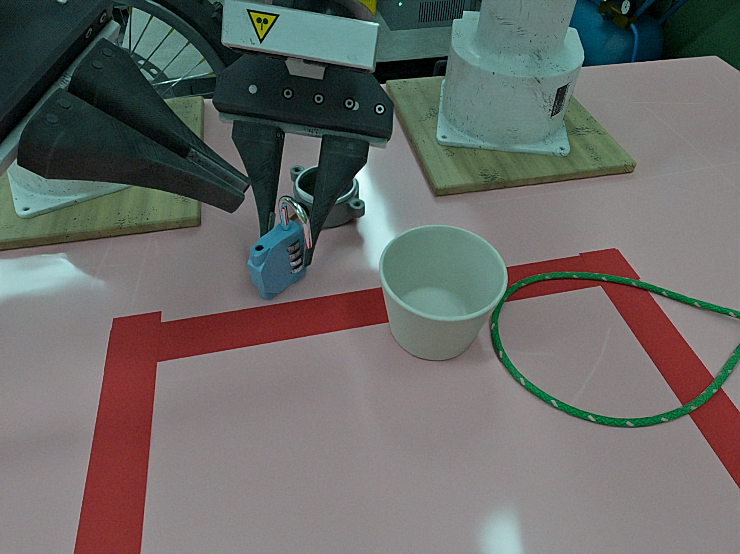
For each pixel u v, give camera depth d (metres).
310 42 0.278
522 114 0.442
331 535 0.256
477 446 0.289
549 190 0.451
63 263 0.379
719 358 0.333
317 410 0.302
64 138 0.207
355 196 0.404
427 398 0.309
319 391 0.311
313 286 0.369
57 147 0.206
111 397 0.305
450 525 0.260
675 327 0.349
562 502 0.269
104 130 0.220
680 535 0.259
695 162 0.485
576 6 1.928
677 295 0.363
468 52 0.446
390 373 0.320
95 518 0.259
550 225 0.419
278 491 0.270
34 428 0.291
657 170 0.475
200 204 0.420
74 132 0.210
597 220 0.425
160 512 0.261
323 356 0.328
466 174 0.447
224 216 0.419
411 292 0.357
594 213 0.431
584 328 0.348
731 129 0.527
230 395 0.308
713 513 0.267
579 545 0.255
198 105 0.517
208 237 0.401
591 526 0.261
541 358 0.330
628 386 0.317
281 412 0.301
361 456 0.284
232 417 0.298
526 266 0.386
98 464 0.277
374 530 0.258
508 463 0.283
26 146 0.204
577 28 1.904
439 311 0.350
